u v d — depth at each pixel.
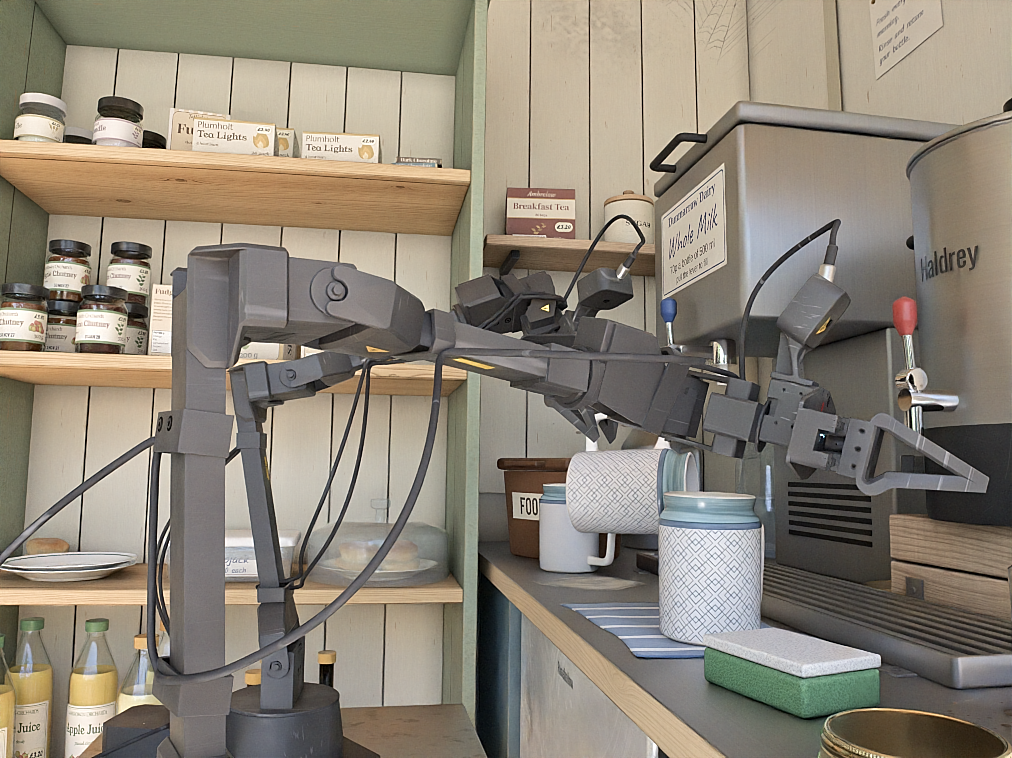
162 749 0.405
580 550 1.076
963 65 1.072
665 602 0.654
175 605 0.404
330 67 1.562
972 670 0.510
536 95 1.631
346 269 0.415
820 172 0.951
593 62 1.662
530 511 1.241
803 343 0.548
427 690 1.459
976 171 0.672
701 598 0.629
